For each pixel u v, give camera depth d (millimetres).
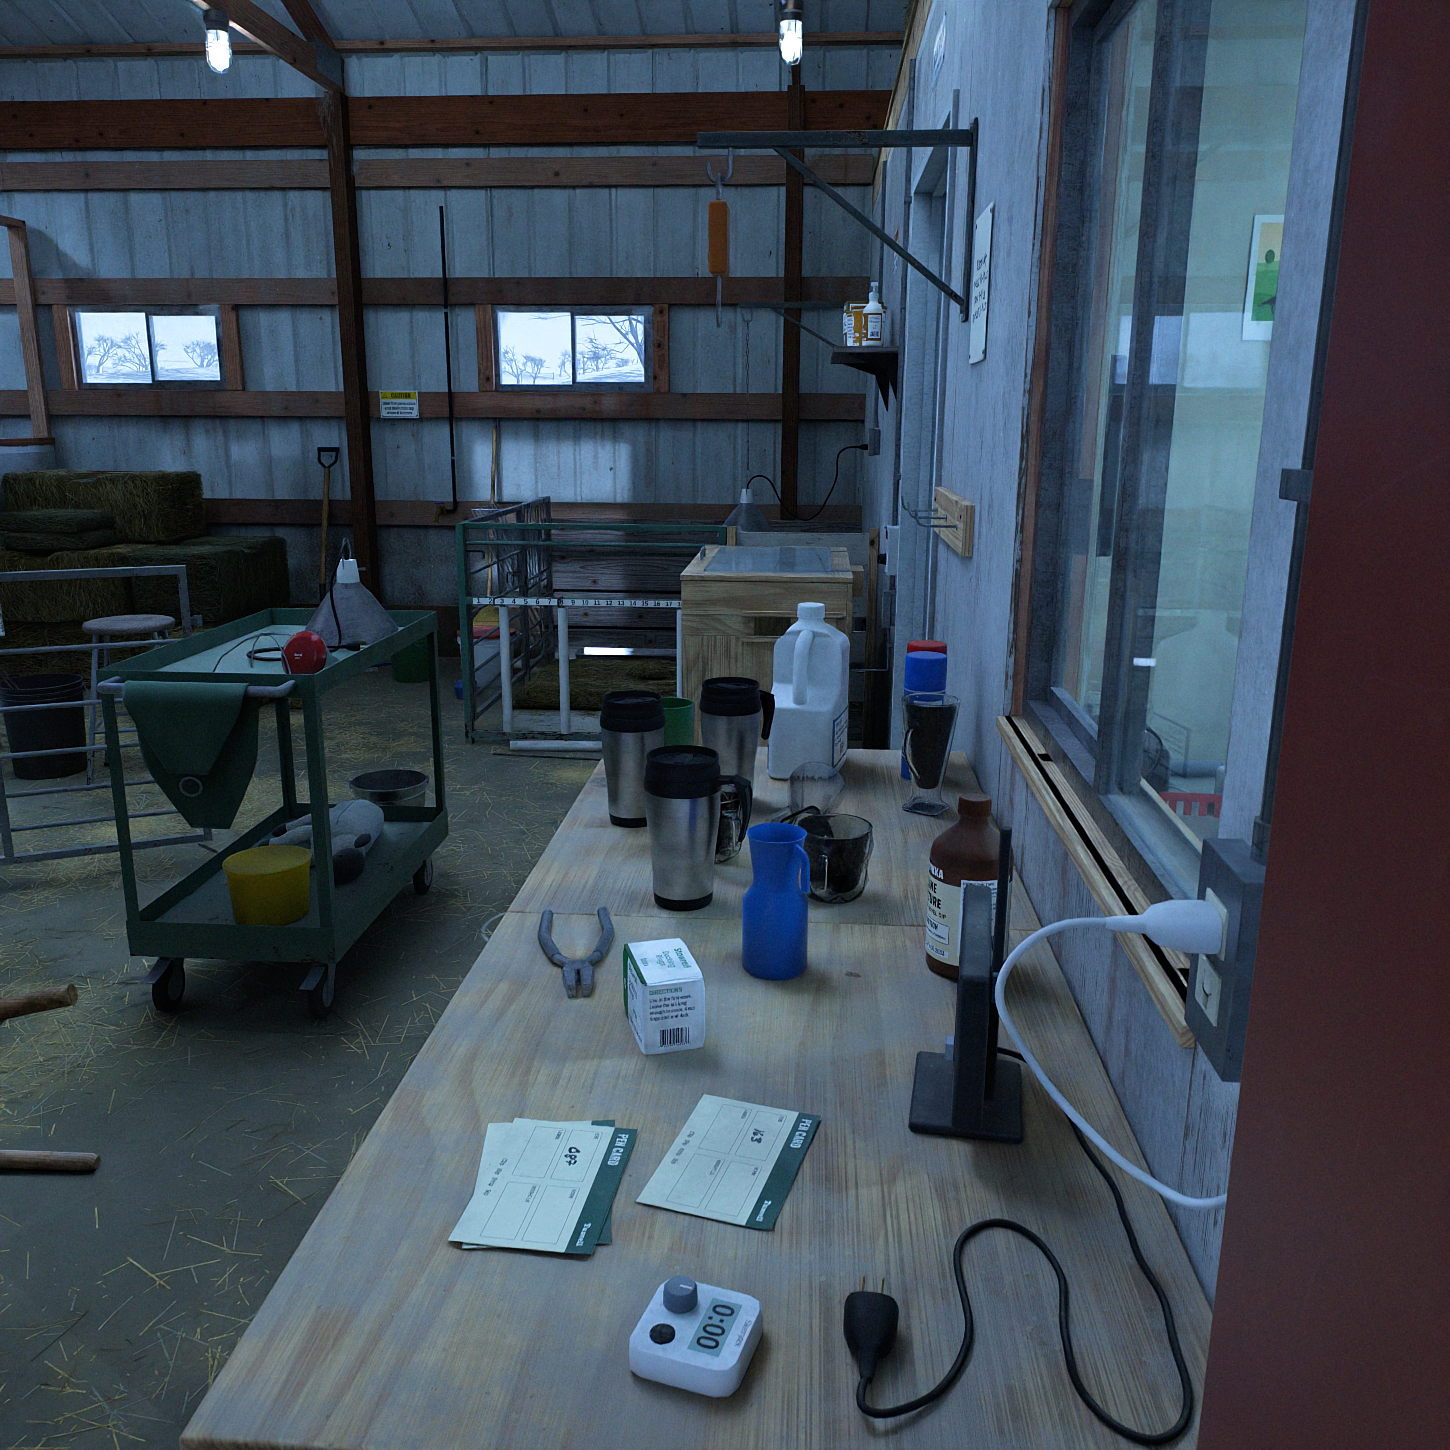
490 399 6856
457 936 3375
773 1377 730
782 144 2188
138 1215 2197
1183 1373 728
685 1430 692
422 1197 895
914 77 3492
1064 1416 703
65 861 3914
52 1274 2046
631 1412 704
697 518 6928
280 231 6787
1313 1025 206
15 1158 2314
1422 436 174
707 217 6603
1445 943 164
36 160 6794
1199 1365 741
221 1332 1919
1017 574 1670
